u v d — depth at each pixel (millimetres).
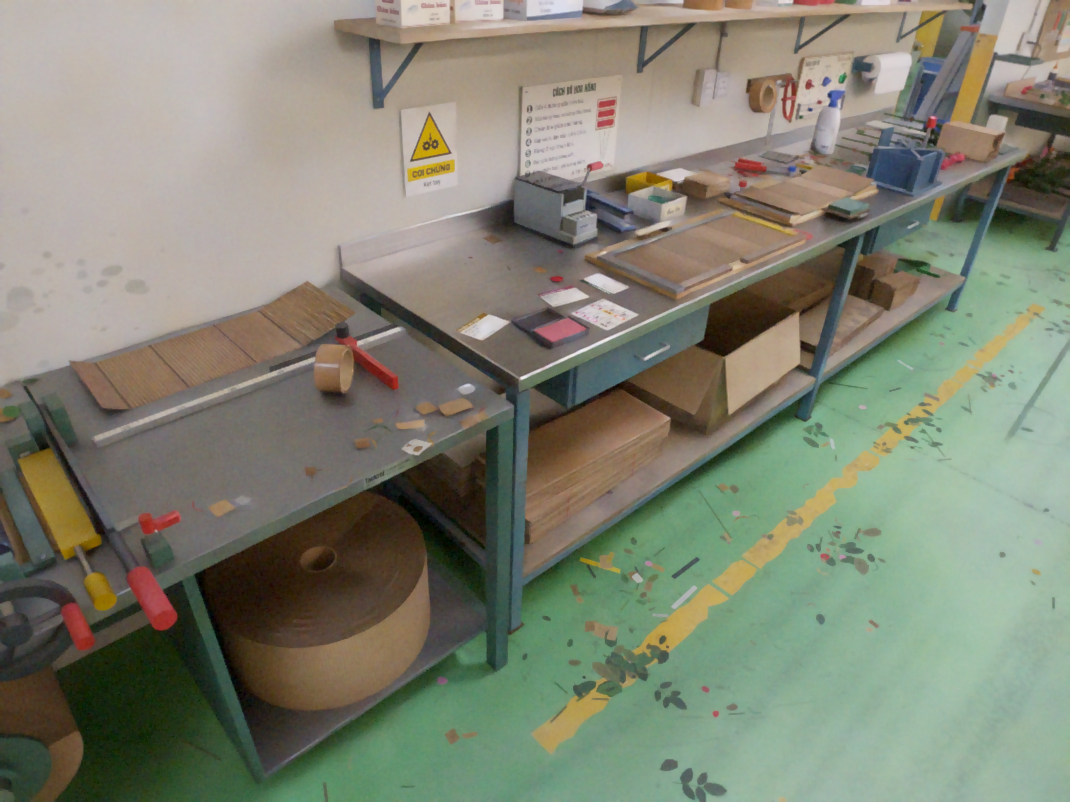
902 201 2504
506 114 1994
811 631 1995
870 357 3299
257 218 1637
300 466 1229
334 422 1337
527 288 1776
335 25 1550
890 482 2552
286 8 1474
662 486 2215
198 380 1431
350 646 1476
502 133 2015
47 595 883
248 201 1605
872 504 2450
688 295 1782
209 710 1720
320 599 1540
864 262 3315
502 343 1545
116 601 986
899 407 2961
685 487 2487
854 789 1622
